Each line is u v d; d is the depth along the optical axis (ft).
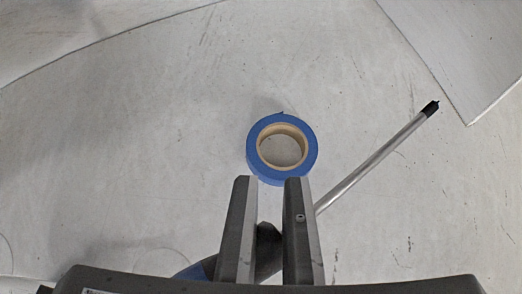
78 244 0.780
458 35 0.886
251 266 0.286
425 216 0.869
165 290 0.192
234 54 1.055
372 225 0.853
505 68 0.752
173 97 0.977
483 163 0.950
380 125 0.980
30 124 0.912
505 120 1.031
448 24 0.908
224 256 0.268
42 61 0.996
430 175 0.922
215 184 0.876
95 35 1.034
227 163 0.902
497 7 0.690
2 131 0.894
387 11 1.173
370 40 1.122
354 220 0.856
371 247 0.828
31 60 0.960
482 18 0.763
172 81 1.000
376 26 1.155
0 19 0.738
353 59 1.078
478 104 0.912
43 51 0.961
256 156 0.852
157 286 0.195
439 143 0.969
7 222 0.776
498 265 0.809
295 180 0.390
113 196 0.843
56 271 0.742
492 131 1.005
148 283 0.196
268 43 1.082
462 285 0.188
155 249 0.795
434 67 1.054
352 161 0.926
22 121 0.914
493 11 0.711
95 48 1.044
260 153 0.855
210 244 0.811
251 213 0.327
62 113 0.935
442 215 0.872
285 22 1.128
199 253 0.800
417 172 0.923
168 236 0.811
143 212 0.832
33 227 0.783
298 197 0.356
